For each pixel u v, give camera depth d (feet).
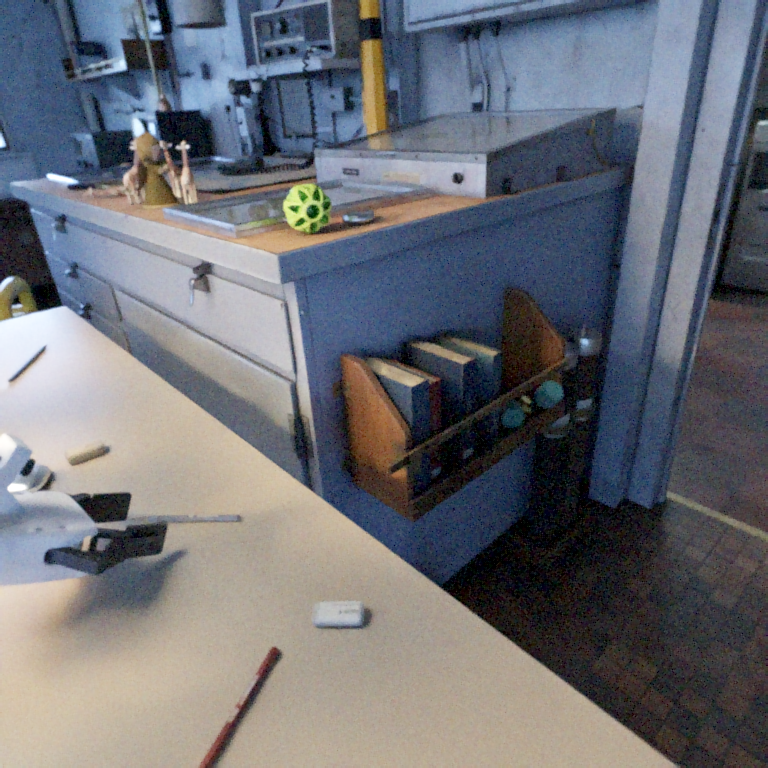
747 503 5.607
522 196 3.620
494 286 3.858
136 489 2.158
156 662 1.470
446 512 4.342
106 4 10.725
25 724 1.339
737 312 10.200
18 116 12.063
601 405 5.327
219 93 8.863
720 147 4.075
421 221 3.055
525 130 4.070
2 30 11.456
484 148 3.697
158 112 8.680
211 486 2.147
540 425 3.800
